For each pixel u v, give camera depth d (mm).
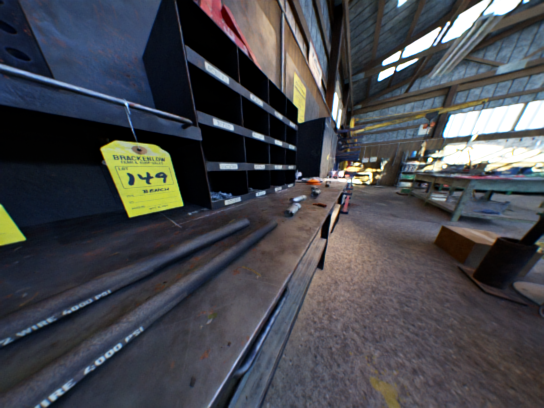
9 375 64
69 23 250
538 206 2410
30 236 205
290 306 460
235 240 184
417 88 4303
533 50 3122
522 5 2682
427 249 1207
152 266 121
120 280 105
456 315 668
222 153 450
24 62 153
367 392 443
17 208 238
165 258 129
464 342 565
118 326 72
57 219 273
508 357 519
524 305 706
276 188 573
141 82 341
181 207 355
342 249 1227
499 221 1788
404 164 4532
